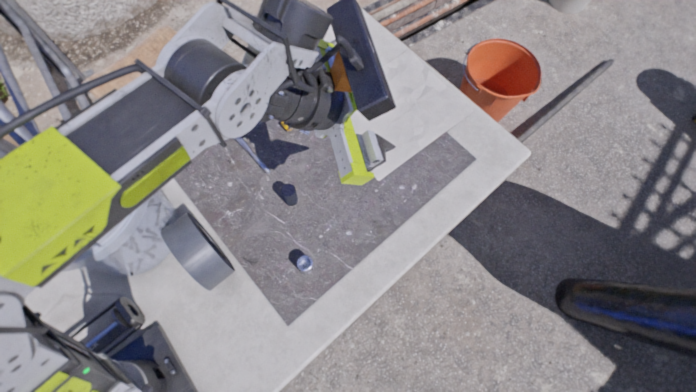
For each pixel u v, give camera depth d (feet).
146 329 1.997
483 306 4.458
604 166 5.271
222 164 2.384
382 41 2.852
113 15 5.668
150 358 1.896
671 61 6.087
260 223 2.239
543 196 5.054
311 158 2.423
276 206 2.285
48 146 0.769
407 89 2.673
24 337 0.786
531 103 5.657
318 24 1.018
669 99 5.779
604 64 5.868
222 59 0.900
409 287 4.516
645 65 6.034
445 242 4.753
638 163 5.309
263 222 2.242
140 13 5.957
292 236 2.215
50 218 0.701
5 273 0.650
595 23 6.365
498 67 5.302
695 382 4.212
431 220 2.296
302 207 2.289
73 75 4.986
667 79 5.935
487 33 6.188
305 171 2.385
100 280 2.088
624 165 5.288
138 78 0.876
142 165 0.774
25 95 5.393
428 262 4.644
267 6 0.972
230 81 0.864
